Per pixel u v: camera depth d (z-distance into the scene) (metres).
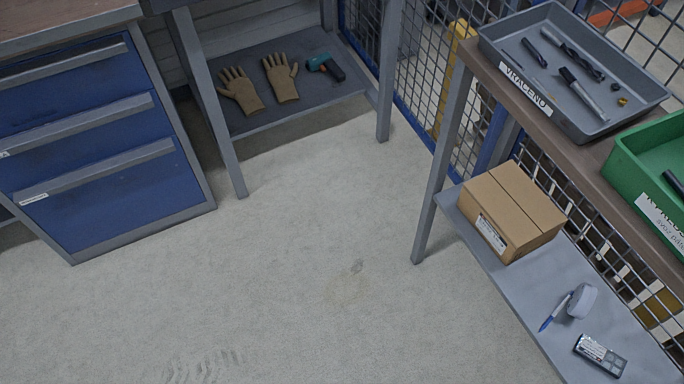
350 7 1.982
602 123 0.785
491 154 1.399
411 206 1.787
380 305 1.585
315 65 1.862
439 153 1.156
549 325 1.097
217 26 1.904
